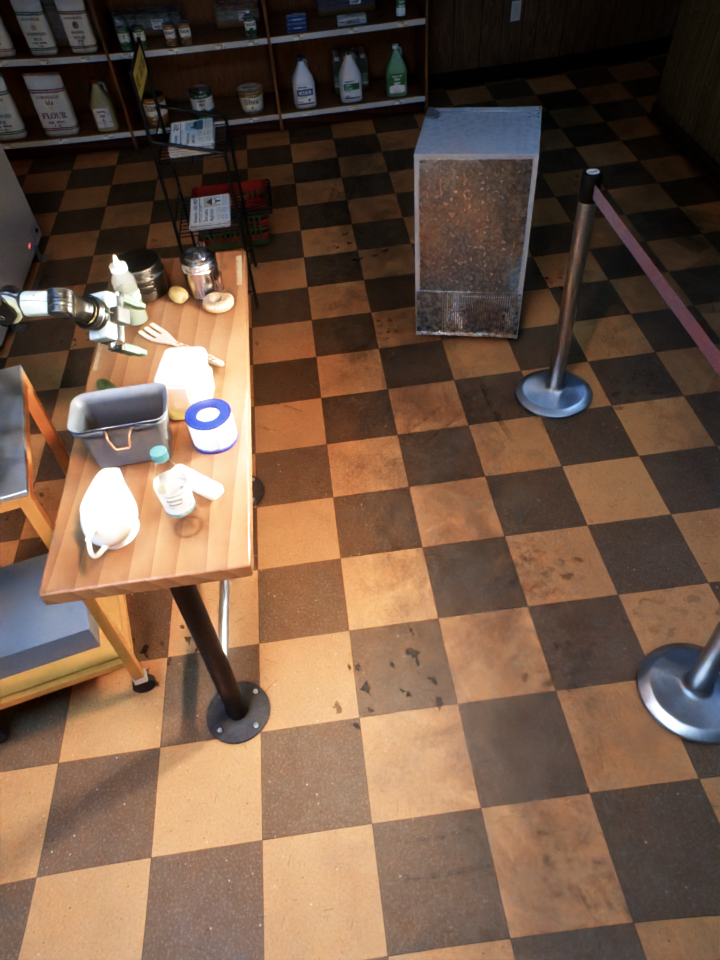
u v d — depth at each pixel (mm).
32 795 2104
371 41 5207
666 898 1819
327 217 4293
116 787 2099
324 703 2220
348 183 4566
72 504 1568
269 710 2212
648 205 4095
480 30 5252
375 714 2185
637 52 5498
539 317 3472
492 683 2224
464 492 2757
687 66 4389
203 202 3548
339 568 2558
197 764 2125
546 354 3280
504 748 2088
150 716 2237
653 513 2623
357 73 5001
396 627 2380
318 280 3842
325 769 2086
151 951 1823
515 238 2986
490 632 2342
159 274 2054
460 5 5128
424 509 2714
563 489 2731
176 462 1633
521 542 2577
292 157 4881
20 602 2167
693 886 1833
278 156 4908
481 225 2970
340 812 2004
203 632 1820
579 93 5217
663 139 4623
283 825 1993
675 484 2707
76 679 2115
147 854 1971
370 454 2934
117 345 1500
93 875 1948
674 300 1952
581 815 1955
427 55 4924
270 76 5294
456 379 3212
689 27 4356
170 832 2004
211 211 3480
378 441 2982
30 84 4874
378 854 1927
